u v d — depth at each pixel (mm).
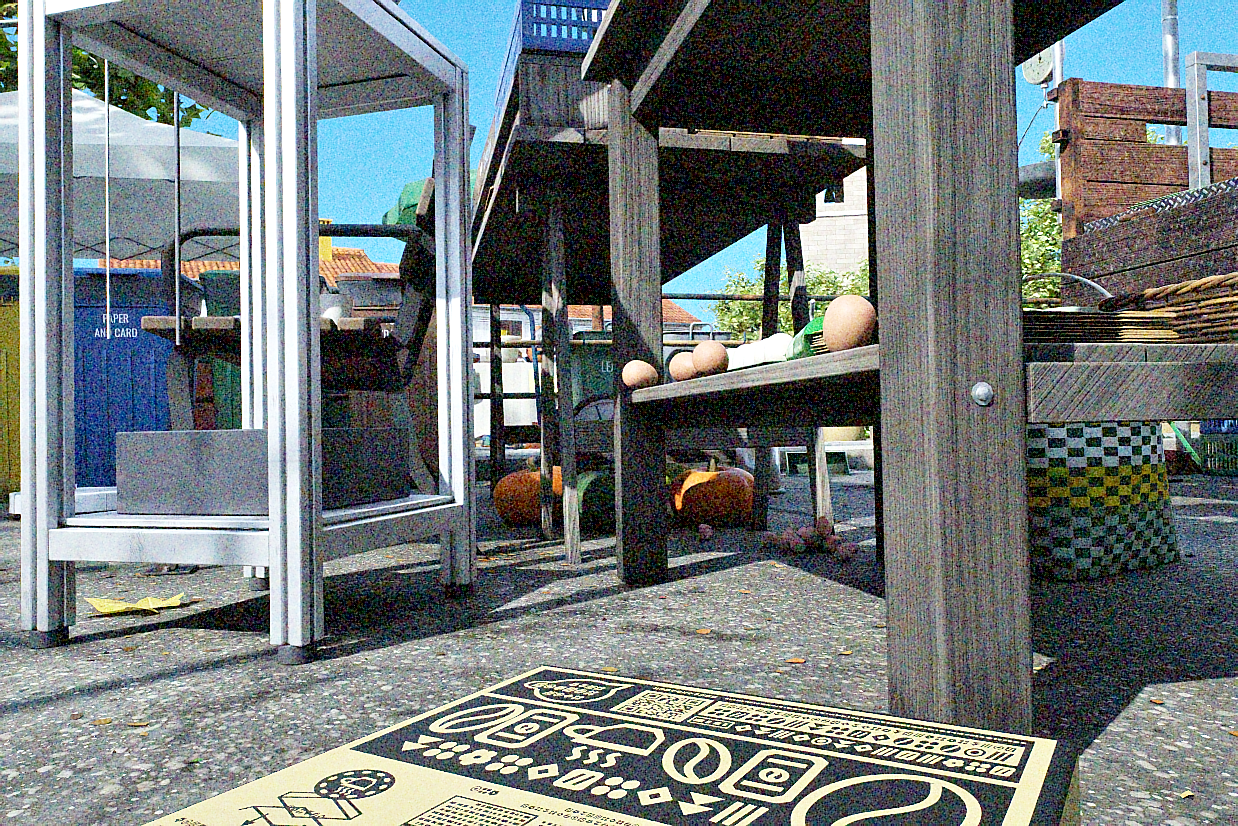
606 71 1470
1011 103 585
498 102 2050
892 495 616
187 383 1632
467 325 1343
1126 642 981
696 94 1471
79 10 1053
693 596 1297
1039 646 971
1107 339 793
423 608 1248
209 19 1165
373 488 1217
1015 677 575
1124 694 796
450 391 1330
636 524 1406
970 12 580
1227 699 777
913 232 585
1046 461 1385
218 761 676
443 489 1323
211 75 1329
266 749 700
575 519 1649
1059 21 1141
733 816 308
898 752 364
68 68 1094
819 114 1519
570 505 1653
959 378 572
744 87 1490
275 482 961
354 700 824
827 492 1767
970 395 573
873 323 769
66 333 1082
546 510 1965
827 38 1361
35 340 1068
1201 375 613
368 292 3804
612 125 1444
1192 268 2201
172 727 758
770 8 1259
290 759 677
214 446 1065
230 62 1300
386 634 1091
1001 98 584
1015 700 575
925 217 573
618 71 1419
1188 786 595
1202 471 3775
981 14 582
